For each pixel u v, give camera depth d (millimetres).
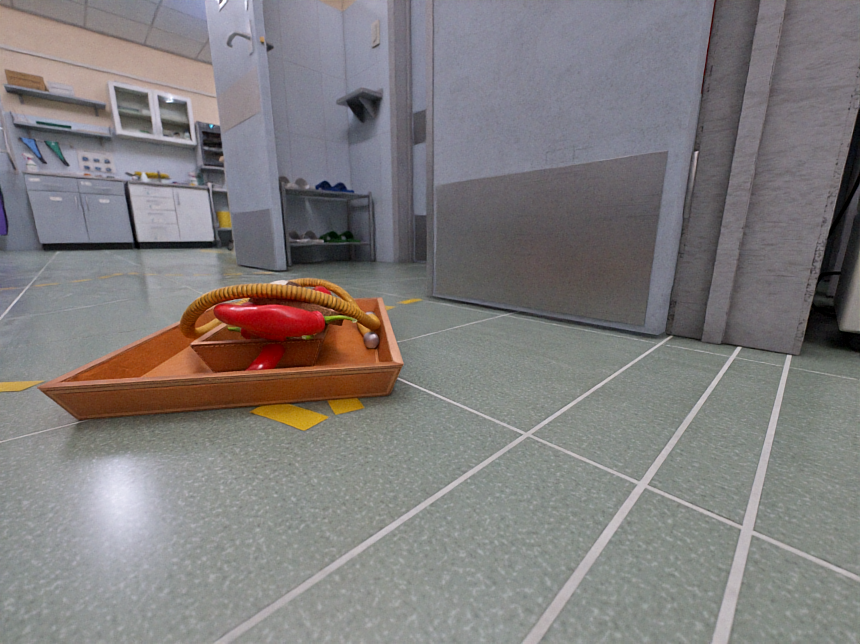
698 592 179
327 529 217
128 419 347
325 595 177
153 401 347
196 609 171
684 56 530
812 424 338
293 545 206
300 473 268
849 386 423
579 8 626
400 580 185
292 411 362
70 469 273
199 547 205
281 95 2201
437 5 853
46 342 602
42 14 4306
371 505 236
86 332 662
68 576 187
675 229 583
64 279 1479
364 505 236
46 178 4263
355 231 2671
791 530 216
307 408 370
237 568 192
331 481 260
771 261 534
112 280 1444
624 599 175
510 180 777
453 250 934
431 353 543
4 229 4156
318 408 370
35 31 4334
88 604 173
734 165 537
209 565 193
